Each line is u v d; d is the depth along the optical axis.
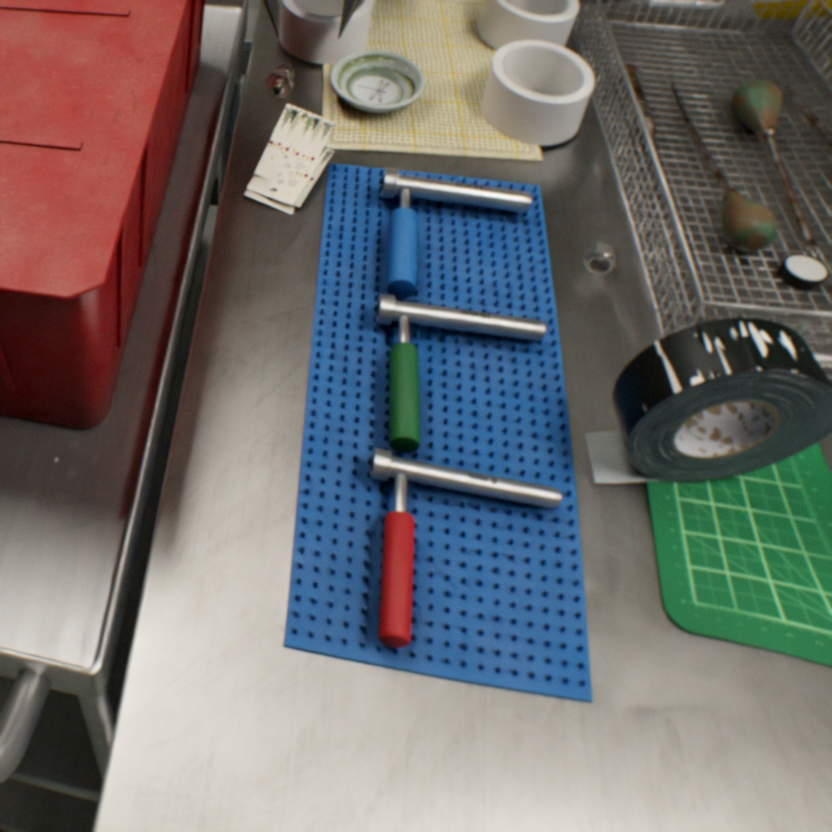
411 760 0.507
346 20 0.830
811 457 0.599
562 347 0.684
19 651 0.571
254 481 0.634
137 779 0.516
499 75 0.824
